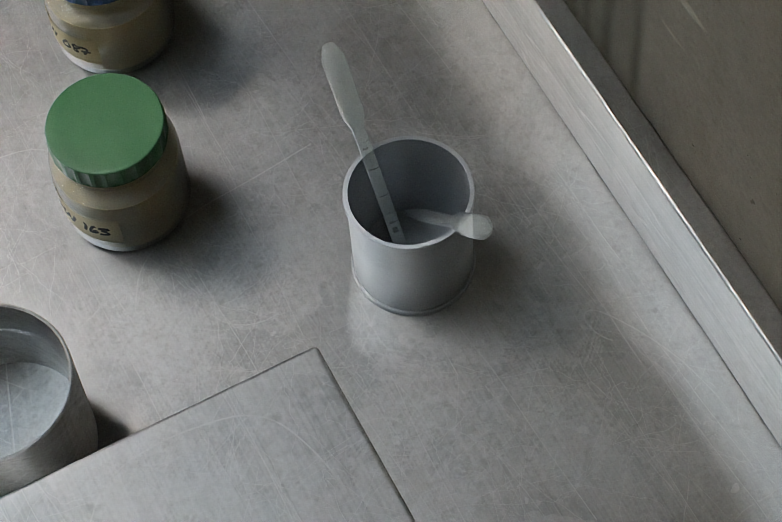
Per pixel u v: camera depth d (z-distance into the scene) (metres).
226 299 1.044
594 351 1.021
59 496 0.718
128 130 1.002
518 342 1.025
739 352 0.985
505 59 1.110
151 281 1.051
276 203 1.071
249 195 1.074
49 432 0.922
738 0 0.834
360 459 0.721
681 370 1.014
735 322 0.971
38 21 1.136
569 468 0.991
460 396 1.012
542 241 1.053
